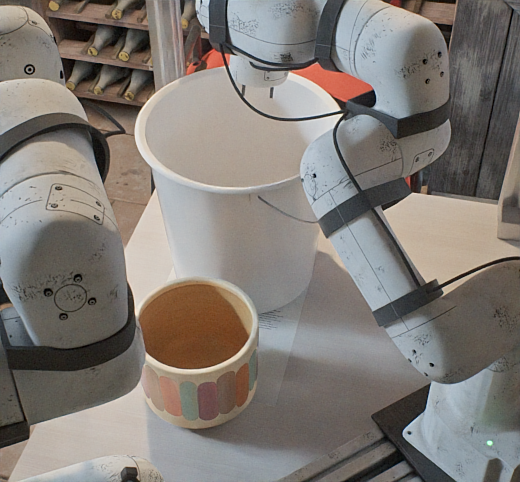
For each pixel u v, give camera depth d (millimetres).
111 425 1144
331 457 1057
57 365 551
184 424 1116
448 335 819
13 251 514
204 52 2906
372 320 1264
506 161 2356
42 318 529
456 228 1400
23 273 514
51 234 510
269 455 1107
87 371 562
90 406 590
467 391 967
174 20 1315
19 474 1095
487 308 841
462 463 1002
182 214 1154
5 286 530
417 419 1081
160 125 1235
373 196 832
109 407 1164
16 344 561
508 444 972
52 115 588
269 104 1290
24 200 529
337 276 1328
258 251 1171
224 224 1131
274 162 1350
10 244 515
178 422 1116
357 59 869
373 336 1243
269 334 1248
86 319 534
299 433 1129
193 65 2186
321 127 1236
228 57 2147
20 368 553
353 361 1212
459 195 2465
